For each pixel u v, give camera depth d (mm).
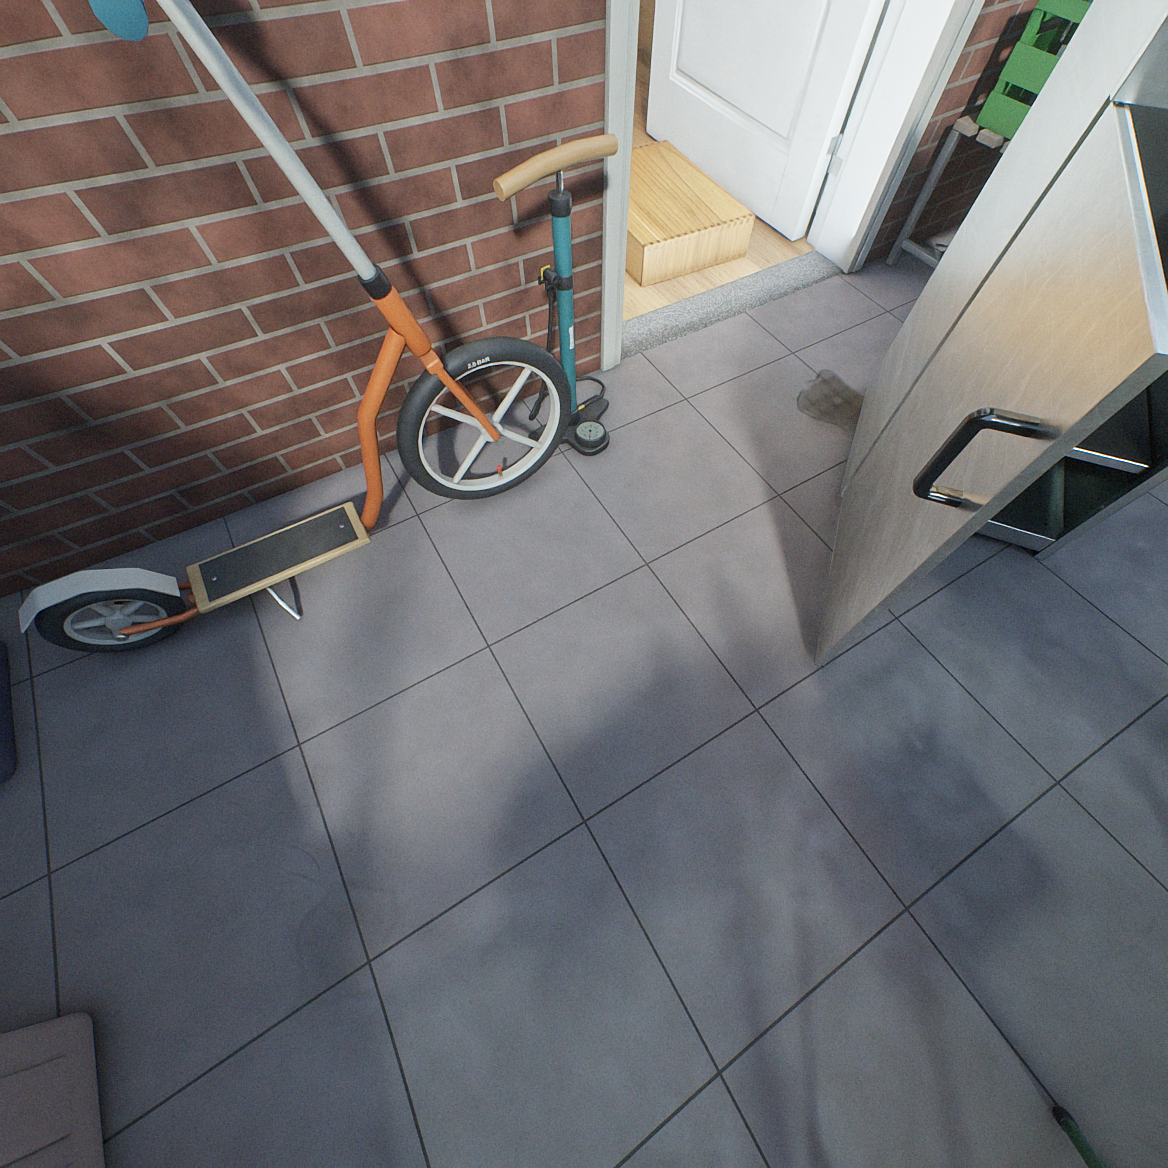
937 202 1720
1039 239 685
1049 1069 779
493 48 845
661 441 1362
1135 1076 779
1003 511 1184
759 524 1239
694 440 1366
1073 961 840
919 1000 811
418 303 1082
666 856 899
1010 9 1315
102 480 1036
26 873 881
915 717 1021
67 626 941
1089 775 975
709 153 1941
